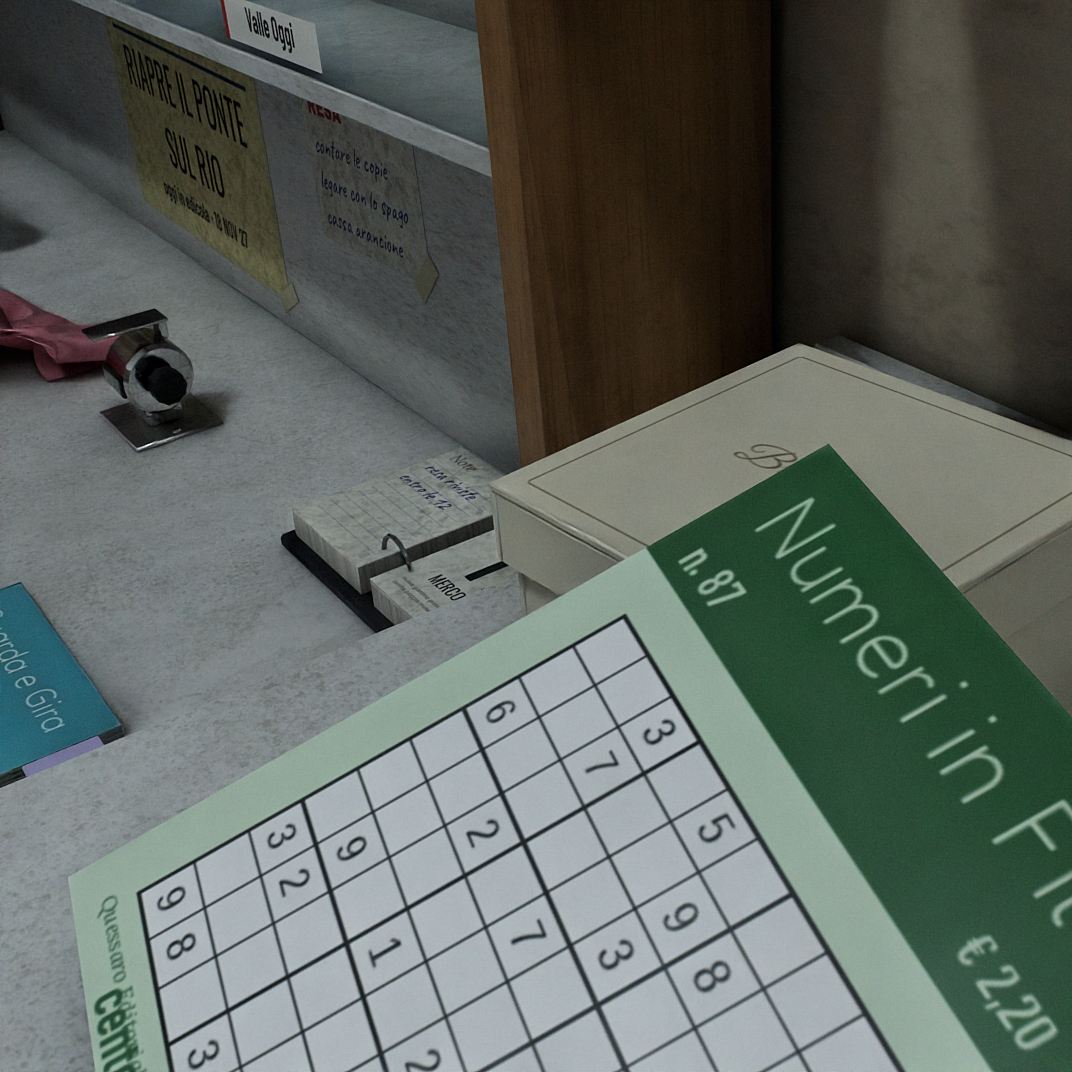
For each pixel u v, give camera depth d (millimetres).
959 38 536
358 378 1051
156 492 932
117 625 808
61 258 1310
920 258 590
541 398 615
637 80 578
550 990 342
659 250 616
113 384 989
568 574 457
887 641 371
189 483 939
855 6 573
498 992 346
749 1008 321
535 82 554
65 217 1406
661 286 624
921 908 322
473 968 353
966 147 551
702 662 388
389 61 728
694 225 621
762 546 406
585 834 366
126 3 899
